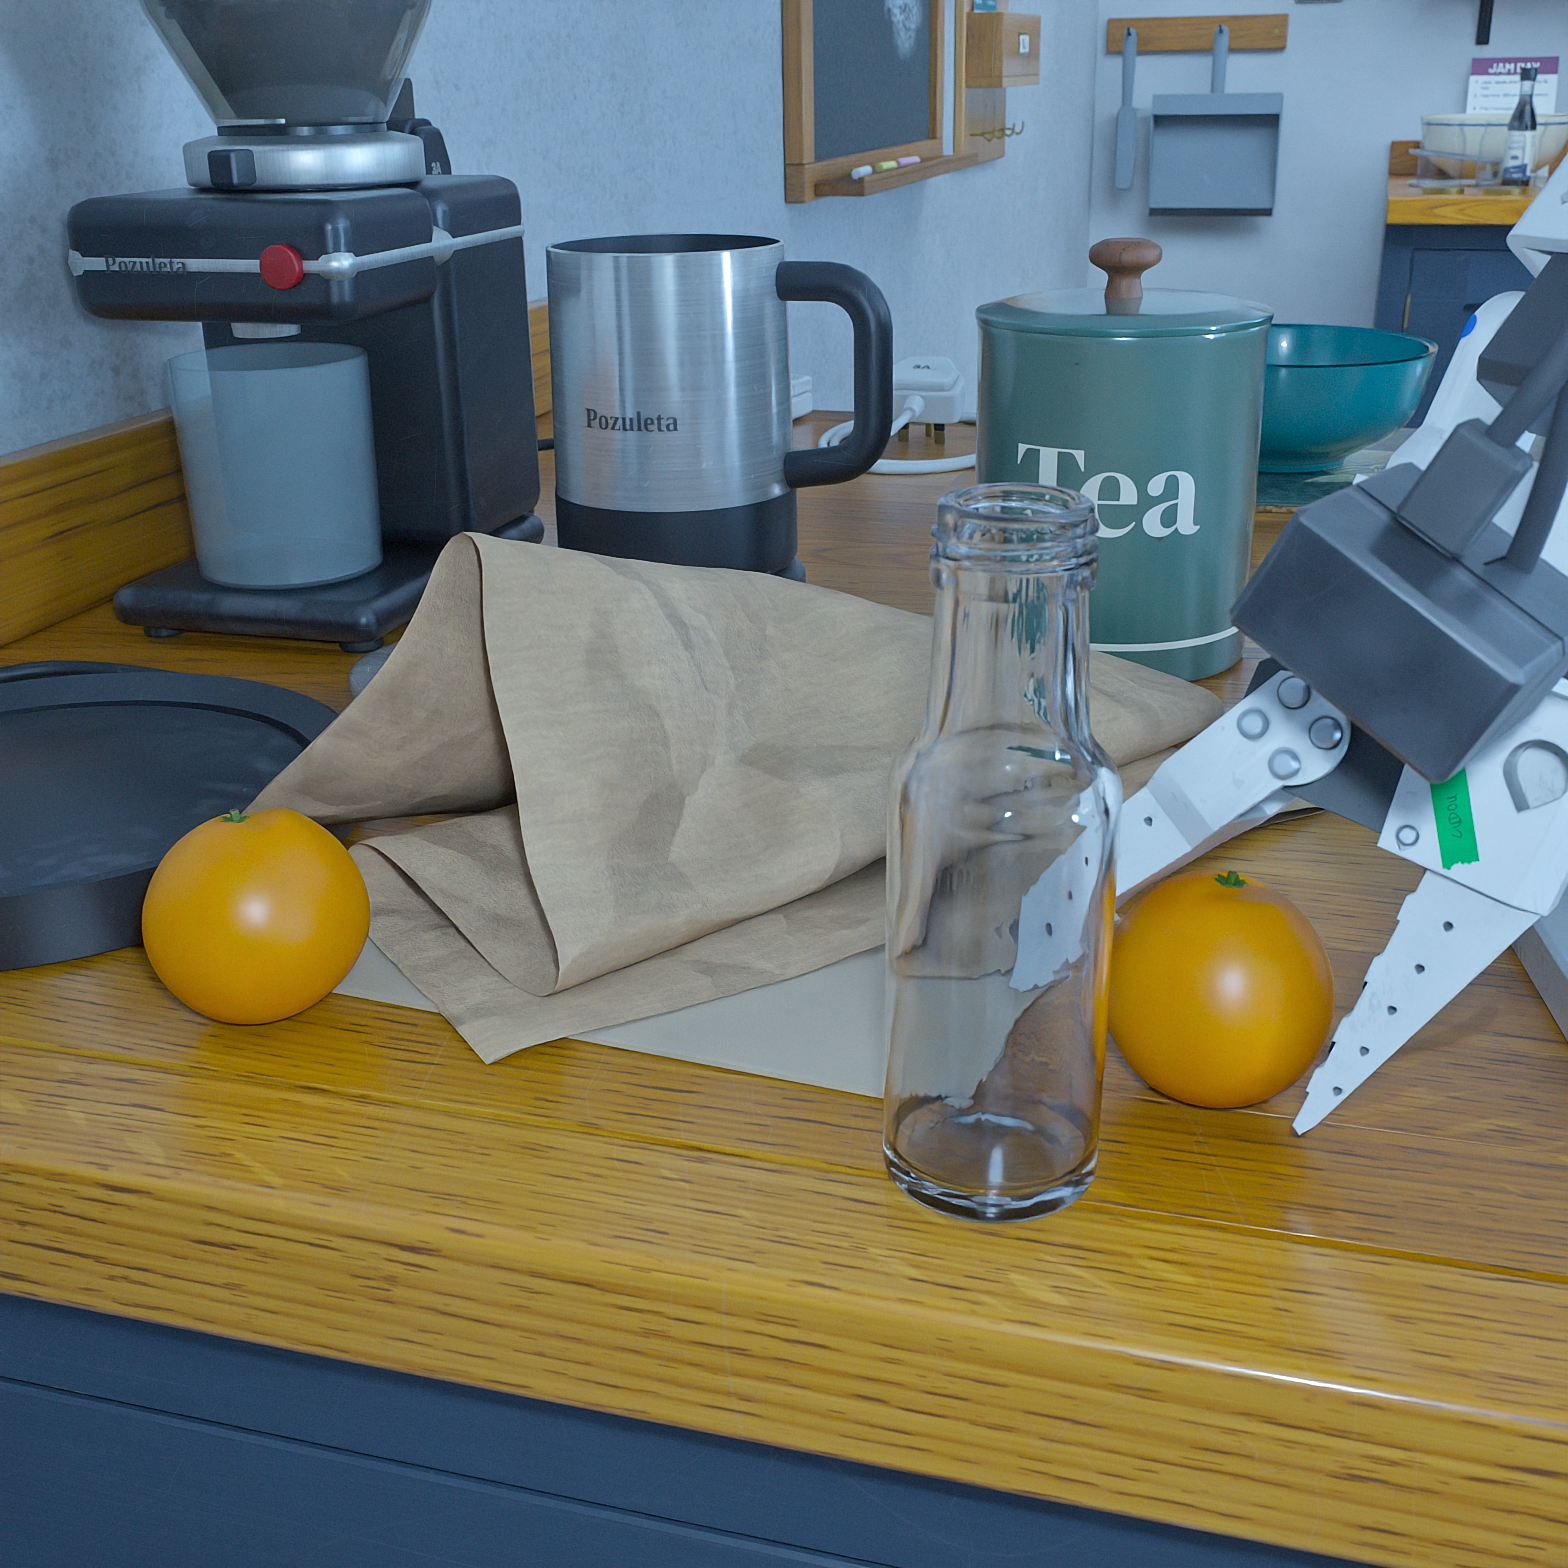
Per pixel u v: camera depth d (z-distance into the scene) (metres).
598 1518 0.413
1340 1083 0.367
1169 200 3.490
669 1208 0.367
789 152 1.698
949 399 1.060
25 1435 0.461
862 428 0.699
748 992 0.448
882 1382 0.344
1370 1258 0.348
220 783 0.547
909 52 2.076
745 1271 0.348
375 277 0.682
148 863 0.475
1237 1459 0.327
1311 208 3.477
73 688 0.622
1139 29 3.435
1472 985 0.449
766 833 0.483
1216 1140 0.387
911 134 2.120
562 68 1.228
